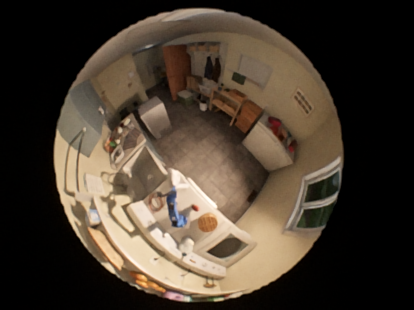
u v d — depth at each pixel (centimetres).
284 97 74.8
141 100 248.1
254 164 177.4
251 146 170.9
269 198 106.4
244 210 140.3
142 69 197.2
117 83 109.8
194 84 195.1
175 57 116.2
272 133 108.3
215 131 207.0
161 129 179.5
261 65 61.4
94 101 25.9
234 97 148.9
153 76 277.2
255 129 134.1
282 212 55.6
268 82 81.8
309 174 39.0
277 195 91.3
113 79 84.7
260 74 80.7
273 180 133.3
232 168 174.4
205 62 137.2
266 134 118.6
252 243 46.2
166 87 307.5
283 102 84.1
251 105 144.1
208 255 44.7
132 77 140.2
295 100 55.0
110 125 109.9
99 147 56.2
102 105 47.9
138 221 45.3
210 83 189.2
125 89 156.1
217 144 194.0
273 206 82.0
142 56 128.2
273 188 115.6
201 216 62.3
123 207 50.9
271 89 88.2
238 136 203.8
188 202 70.0
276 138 105.1
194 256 42.3
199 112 231.3
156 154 134.5
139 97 230.4
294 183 66.5
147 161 118.7
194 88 209.0
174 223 41.7
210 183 163.5
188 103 235.7
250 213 121.2
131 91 182.7
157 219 61.6
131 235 31.9
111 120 120.8
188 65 166.7
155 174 112.8
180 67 157.5
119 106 184.1
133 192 73.5
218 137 200.8
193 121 217.8
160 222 60.6
